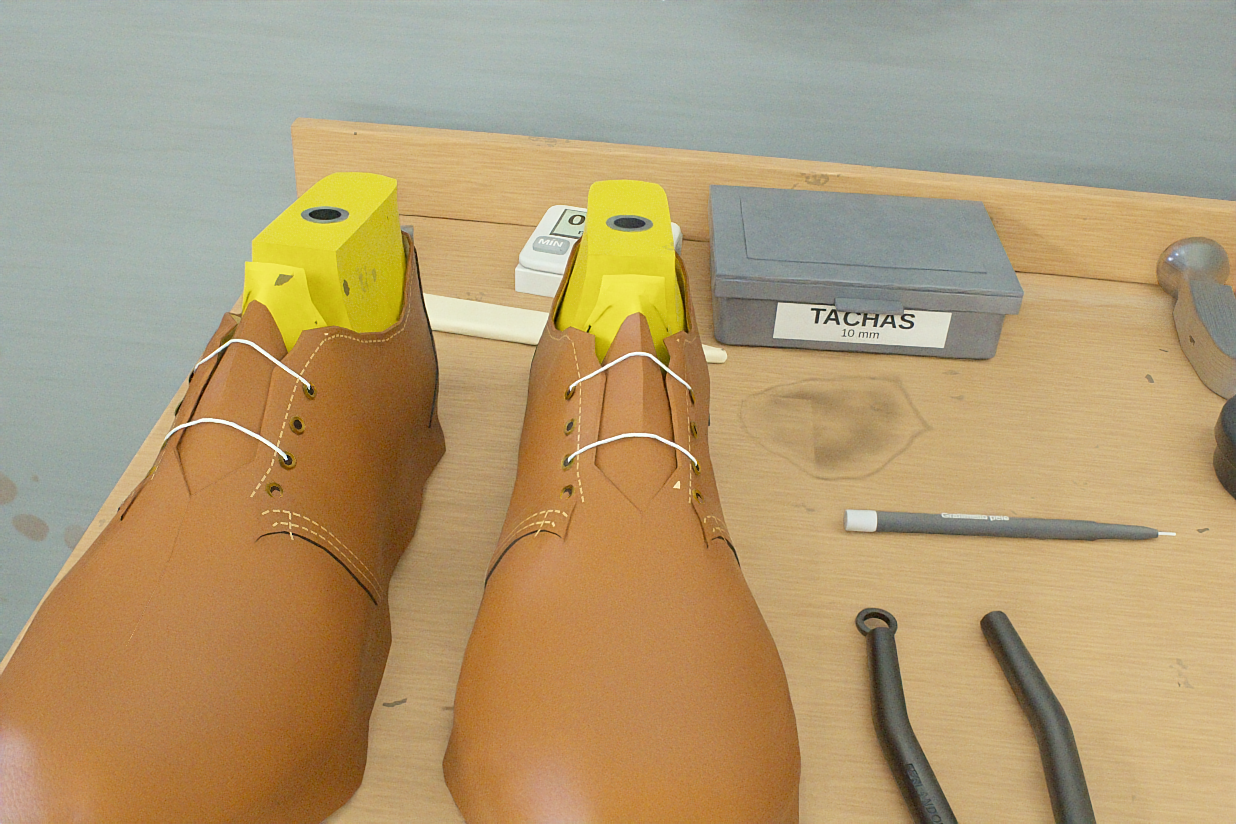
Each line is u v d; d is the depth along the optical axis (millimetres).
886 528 519
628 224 487
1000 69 698
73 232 822
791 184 693
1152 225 684
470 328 625
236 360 416
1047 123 713
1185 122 704
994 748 433
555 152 697
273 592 388
